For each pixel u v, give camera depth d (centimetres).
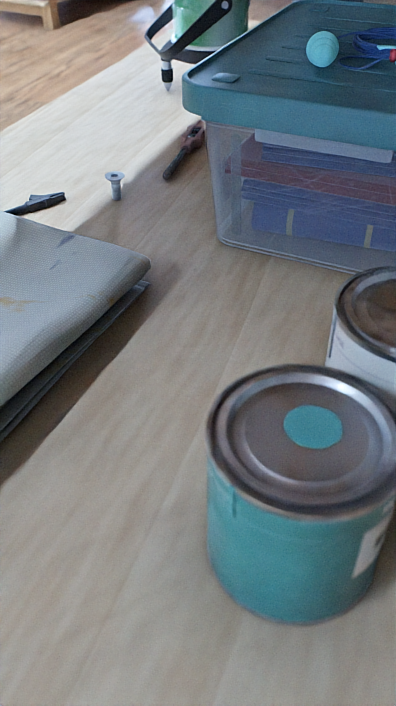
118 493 43.0
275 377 35.7
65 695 33.1
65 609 36.7
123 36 226.2
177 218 72.3
